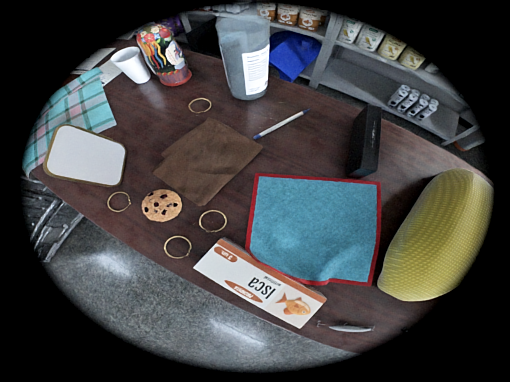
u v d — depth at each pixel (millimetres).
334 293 327
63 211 1077
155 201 364
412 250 262
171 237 353
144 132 416
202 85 447
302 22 1010
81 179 312
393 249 301
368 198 368
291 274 322
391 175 382
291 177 381
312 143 402
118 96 446
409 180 379
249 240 351
